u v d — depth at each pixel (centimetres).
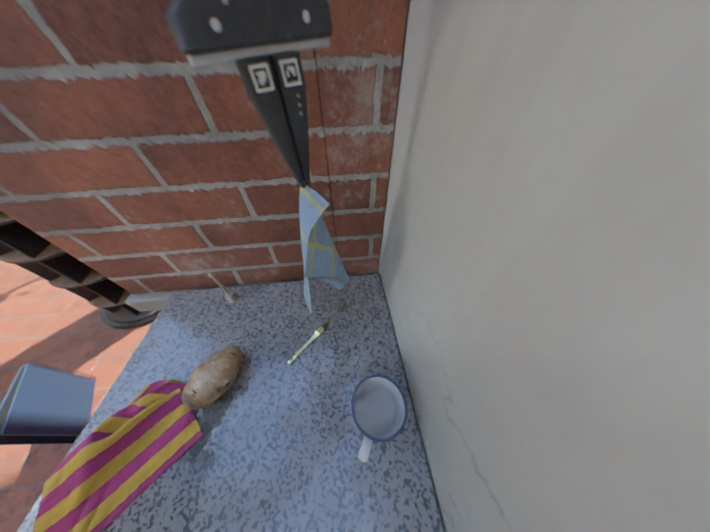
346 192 39.5
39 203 35.3
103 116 27.5
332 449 31.6
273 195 38.5
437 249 21.7
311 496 28.3
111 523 27.0
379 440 26.2
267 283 58.7
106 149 30.3
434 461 28.2
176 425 33.8
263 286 54.7
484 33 12.8
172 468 30.5
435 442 27.2
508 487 14.2
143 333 136.9
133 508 27.9
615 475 8.1
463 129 15.6
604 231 7.8
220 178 35.2
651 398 7.0
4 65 23.3
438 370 24.2
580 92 8.2
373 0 22.4
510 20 10.9
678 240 6.1
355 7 22.6
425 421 30.5
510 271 12.4
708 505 6.0
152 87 25.8
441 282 21.4
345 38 24.3
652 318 6.8
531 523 12.5
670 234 6.3
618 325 7.6
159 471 30.2
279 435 32.9
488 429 15.9
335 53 25.2
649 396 7.0
